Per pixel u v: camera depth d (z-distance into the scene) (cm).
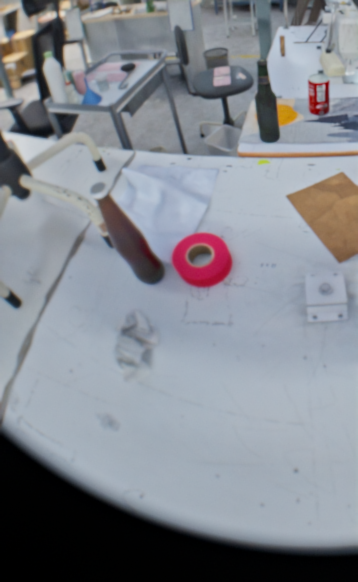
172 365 26.9
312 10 278.2
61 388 15.6
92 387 18.5
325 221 57.7
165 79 147.9
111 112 98.3
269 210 60.4
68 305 30.4
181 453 13.6
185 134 212.4
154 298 37.6
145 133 209.8
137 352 26.3
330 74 105.2
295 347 33.0
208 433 17.8
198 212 56.8
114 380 21.2
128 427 14.7
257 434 18.9
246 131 87.0
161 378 24.3
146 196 59.3
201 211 57.3
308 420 21.7
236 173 70.9
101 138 197.9
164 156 74.7
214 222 56.2
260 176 70.3
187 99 261.6
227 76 186.3
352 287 43.5
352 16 114.5
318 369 29.6
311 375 28.6
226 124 196.1
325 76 95.4
